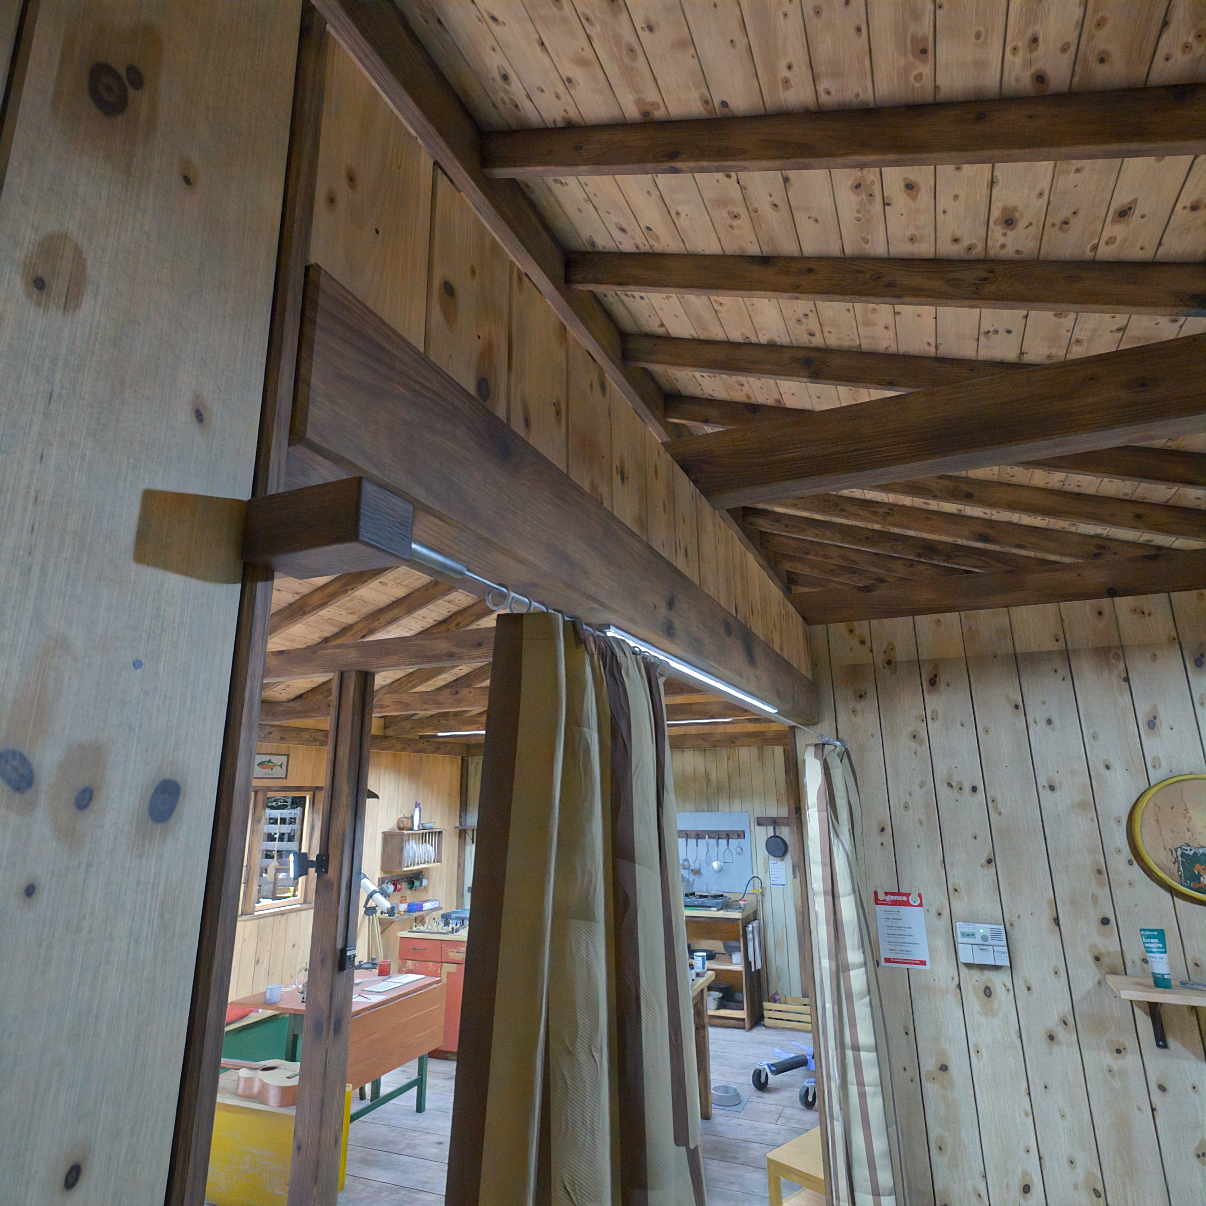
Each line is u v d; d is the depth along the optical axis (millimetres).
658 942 618
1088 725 2325
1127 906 2191
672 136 2185
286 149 536
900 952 2382
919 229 2324
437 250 704
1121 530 4062
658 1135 574
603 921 565
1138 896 2186
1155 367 1265
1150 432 1285
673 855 843
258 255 500
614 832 629
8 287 357
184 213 451
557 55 2104
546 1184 515
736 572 1725
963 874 2364
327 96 585
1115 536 4165
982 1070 2236
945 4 1651
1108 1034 2145
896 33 1746
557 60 2121
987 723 2432
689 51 1959
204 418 446
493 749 558
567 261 3025
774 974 6810
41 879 341
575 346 988
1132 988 2012
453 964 5804
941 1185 2215
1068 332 2589
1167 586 2376
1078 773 2308
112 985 364
